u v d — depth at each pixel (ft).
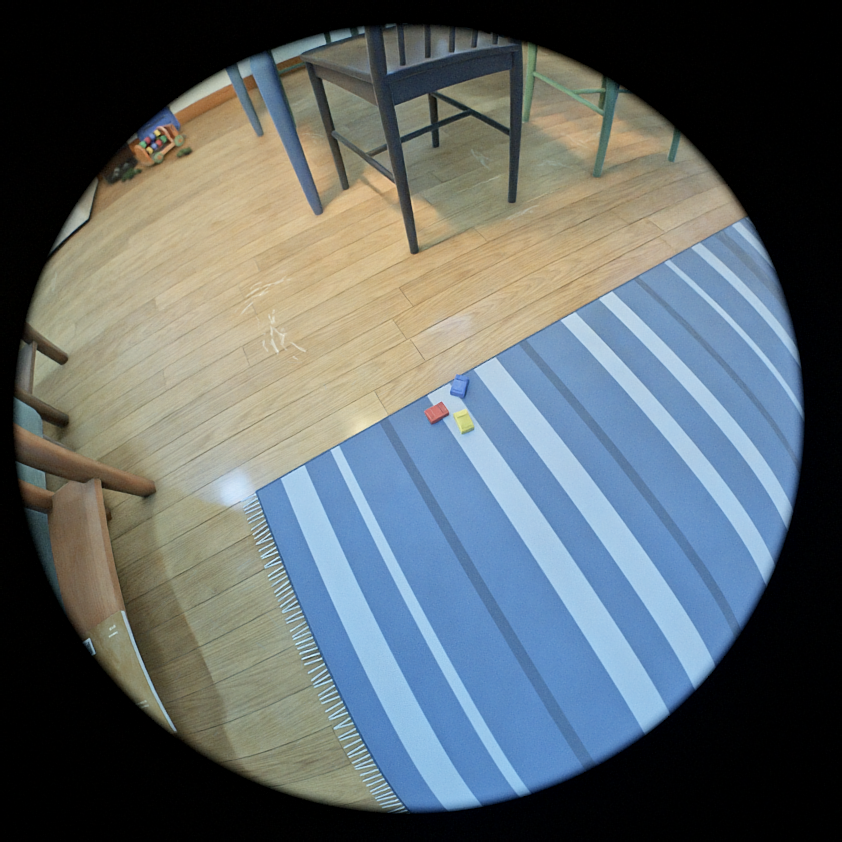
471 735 1.775
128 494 2.662
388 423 2.585
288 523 2.393
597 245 3.020
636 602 1.928
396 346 2.861
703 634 1.779
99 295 3.755
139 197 4.577
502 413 2.501
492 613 2.024
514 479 2.313
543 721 1.753
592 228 3.108
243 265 3.506
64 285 4.050
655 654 1.795
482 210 3.362
